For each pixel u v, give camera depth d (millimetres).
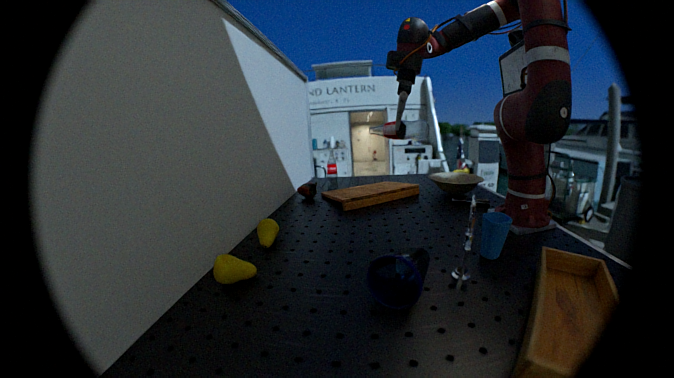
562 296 191
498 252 361
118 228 205
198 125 410
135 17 183
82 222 145
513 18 357
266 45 735
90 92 147
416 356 202
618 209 330
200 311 285
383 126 618
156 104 281
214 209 468
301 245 549
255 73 669
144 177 266
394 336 243
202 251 406
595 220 1521
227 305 312
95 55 139
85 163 153
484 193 841
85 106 144
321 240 573
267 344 237
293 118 1118
